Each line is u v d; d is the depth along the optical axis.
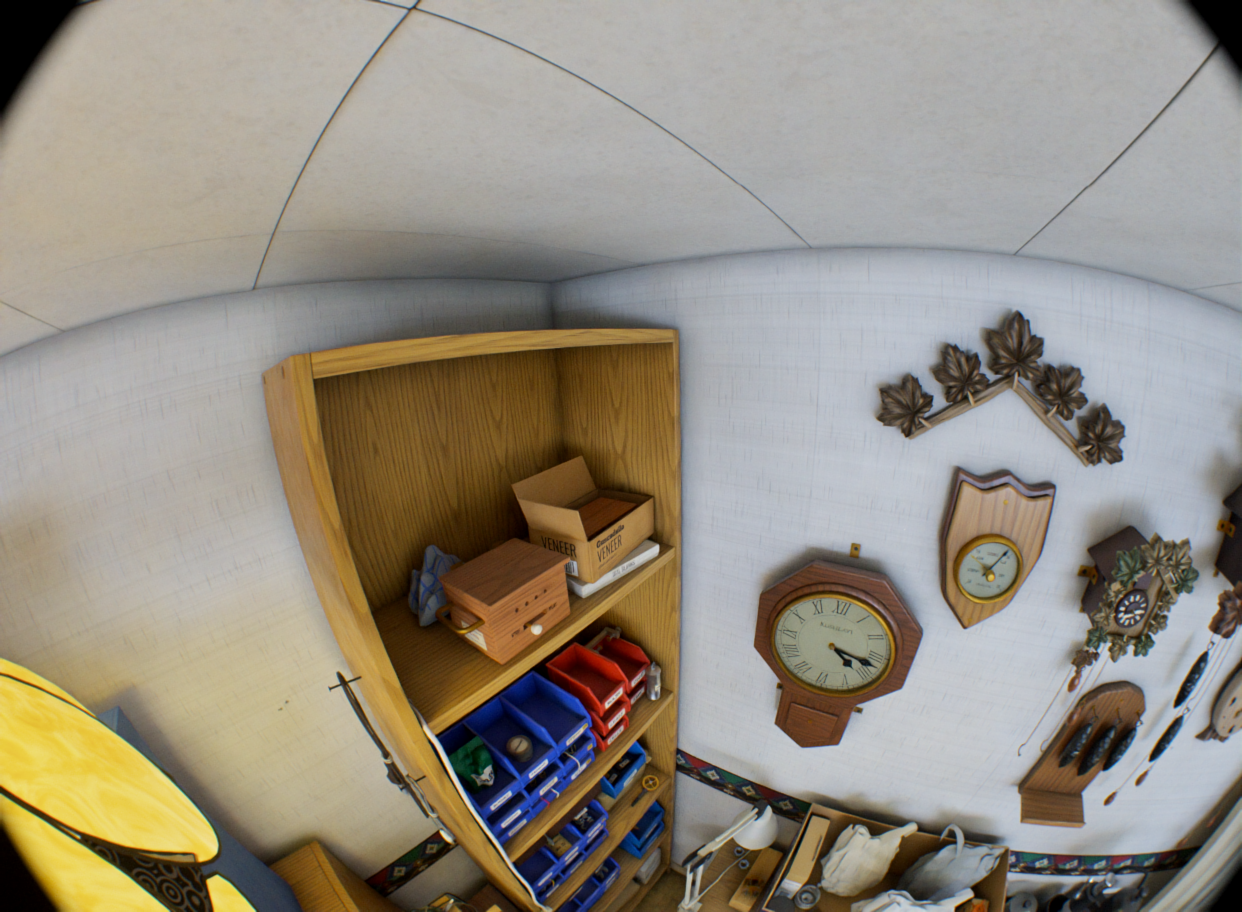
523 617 0.525
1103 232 0.194
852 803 0.737
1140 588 0.275
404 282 0.603
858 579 0.579
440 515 0.695
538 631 0.520
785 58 0.130
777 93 0.163
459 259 0.533
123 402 0.269
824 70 0.134
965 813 0.554
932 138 0.172
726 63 0.140
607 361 0.788
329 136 0.152
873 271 0.505
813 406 0.619
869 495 0.598
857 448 0.593
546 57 0.133
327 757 0.541
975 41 0.075
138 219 0.115
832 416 0.604
